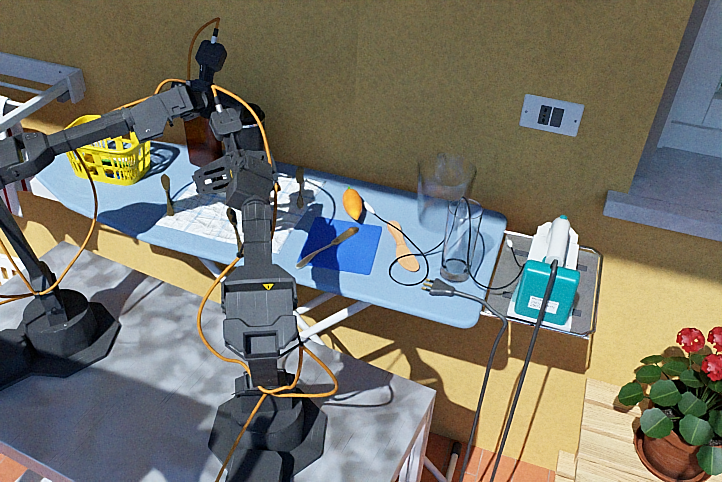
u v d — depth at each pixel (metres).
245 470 1.145
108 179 1.555
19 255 1.248
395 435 1.276
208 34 1.559
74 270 1.592
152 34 1.610
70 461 1.204
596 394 1.694
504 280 1.376
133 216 1.471
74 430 1.254
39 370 1.348
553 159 1.453
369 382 1.371
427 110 1.485
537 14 1.292
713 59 1.461
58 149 1.167
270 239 1.016
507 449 2.052
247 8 1.487
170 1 1.542
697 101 1.522
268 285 0.952
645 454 1.547
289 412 1.206
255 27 1.508
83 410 1.289
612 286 1.590
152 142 1.711
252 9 1.485
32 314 1.364
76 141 1.173
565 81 1.348
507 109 1.422
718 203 1.424
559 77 1.347
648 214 1.404
